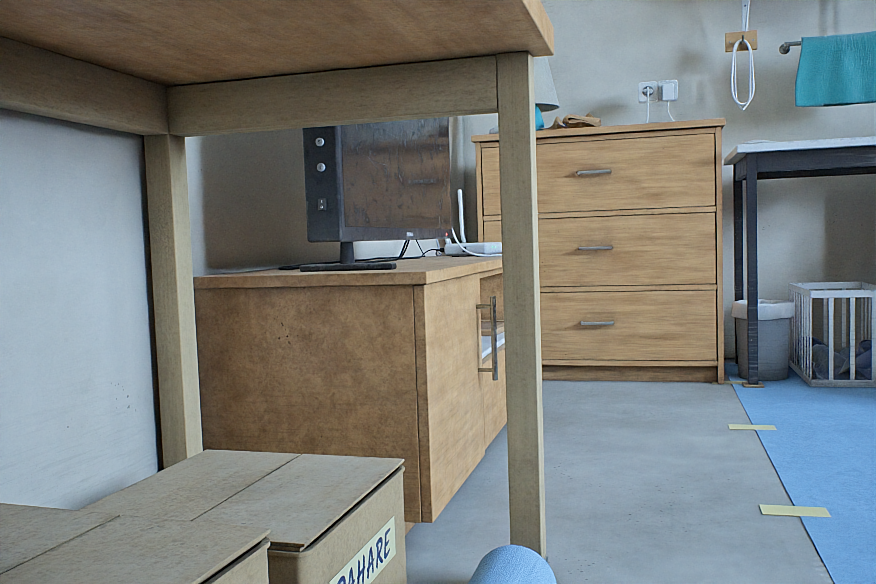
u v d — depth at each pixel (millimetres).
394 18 867
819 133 2928
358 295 1247
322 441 1283
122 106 1080
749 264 2463
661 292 2581
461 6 831
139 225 1201
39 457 999
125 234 1169
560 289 2667
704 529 1315
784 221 2983
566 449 1839
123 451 1157
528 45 1010
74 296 1064
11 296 959
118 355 1149
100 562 629
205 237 1378
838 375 2490
